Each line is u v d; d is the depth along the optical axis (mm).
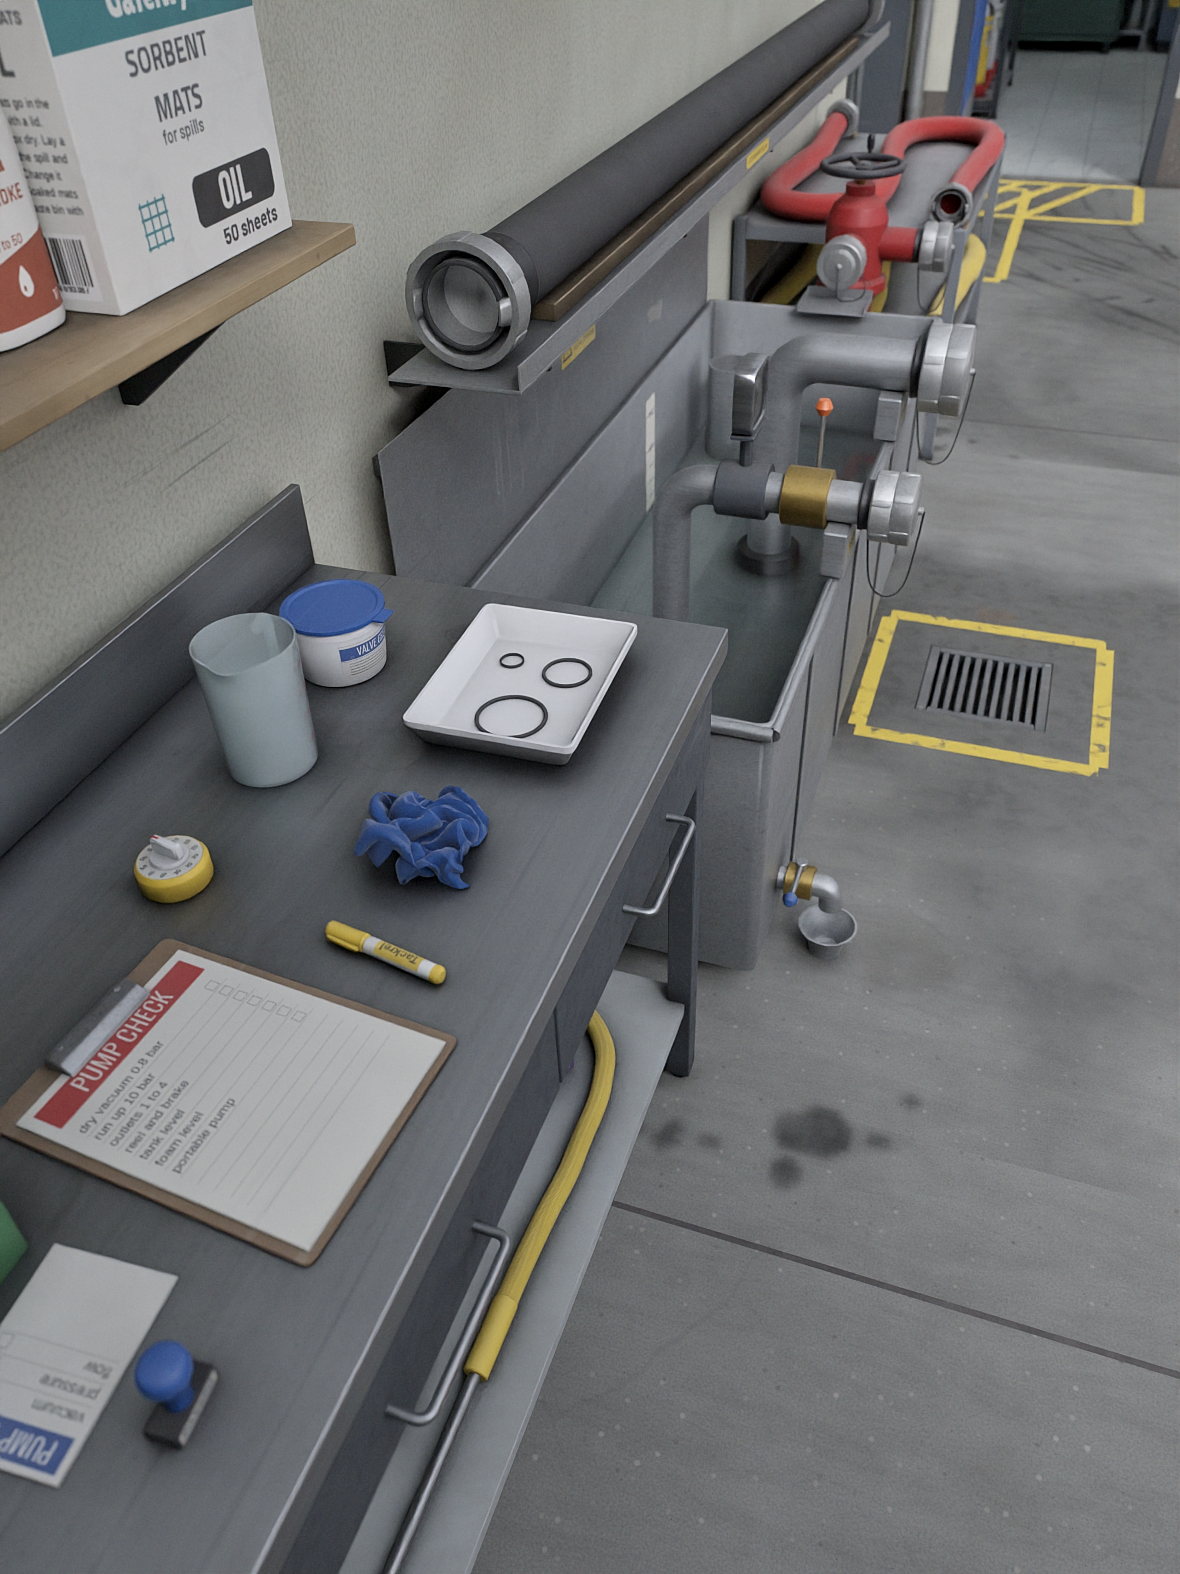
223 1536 752
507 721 1399
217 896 1194
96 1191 943
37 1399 818
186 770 1353
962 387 2446
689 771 1501
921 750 2758
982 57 7752
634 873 1329
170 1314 864
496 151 2116
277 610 1616
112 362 1005
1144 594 3251
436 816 1222
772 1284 1786
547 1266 1606
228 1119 983
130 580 1434
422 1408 1469
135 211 1078
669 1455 1607
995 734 2796
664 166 2226
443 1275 974
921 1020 2158
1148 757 2713
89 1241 910
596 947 1234
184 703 1454
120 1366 834
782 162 4179
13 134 1012
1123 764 2696
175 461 1469
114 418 1356
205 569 1478
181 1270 889
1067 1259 1802
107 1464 787
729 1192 1905
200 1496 770
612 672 1406
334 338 1747
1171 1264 1790
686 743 1453
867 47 3665
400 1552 1333
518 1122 1091
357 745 1379
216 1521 758
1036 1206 1870
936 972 2243
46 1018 1080
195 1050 1039
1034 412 4203
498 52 2052
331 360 1750
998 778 2672
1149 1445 1598
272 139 1242
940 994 2202
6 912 1186
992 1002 2184
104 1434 801
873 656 3061
